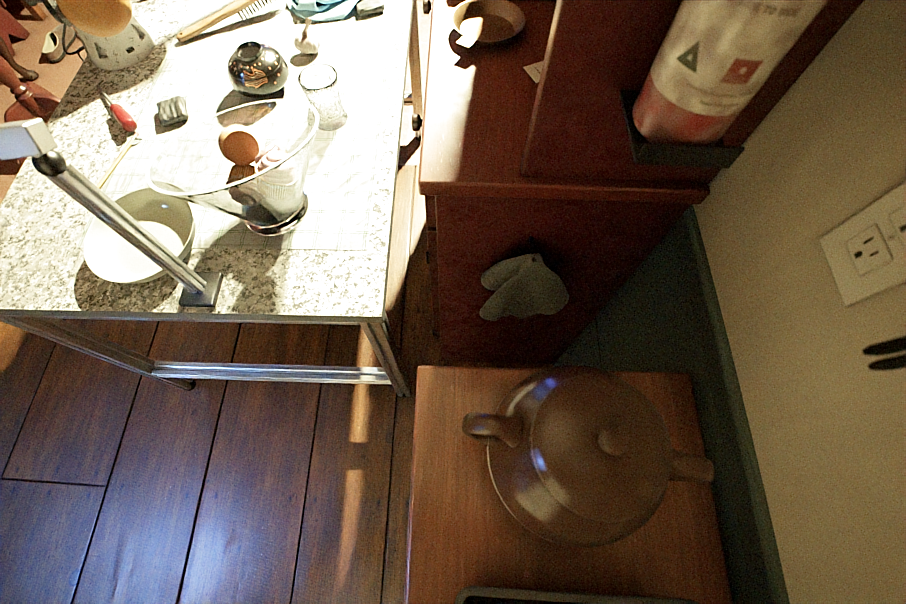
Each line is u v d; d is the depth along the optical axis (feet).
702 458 1.210
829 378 1.180
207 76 2.921
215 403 4.265
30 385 4.354
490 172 1.791
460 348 4.011
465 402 1.781
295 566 3.661
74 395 4.305
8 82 4.885
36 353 4.504
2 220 2.429
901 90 0.985
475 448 1.703
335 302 2.176
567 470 1.107
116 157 2.620
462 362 4.420
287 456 4.047
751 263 1.523
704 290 1.769
